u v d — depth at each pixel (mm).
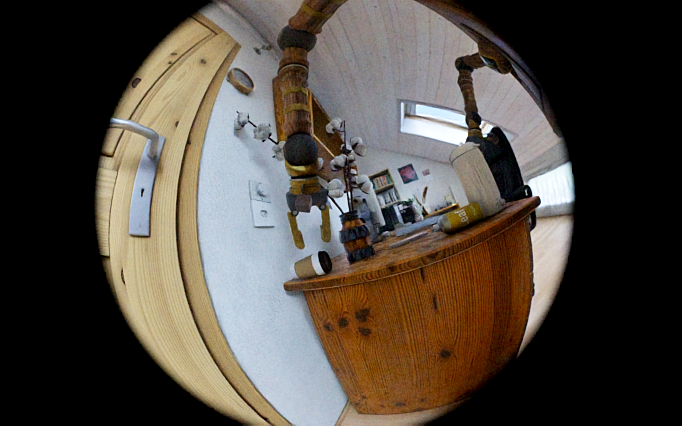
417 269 276
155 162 143
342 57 1025
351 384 264
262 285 331
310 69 1271
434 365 197
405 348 245
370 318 294
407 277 281
